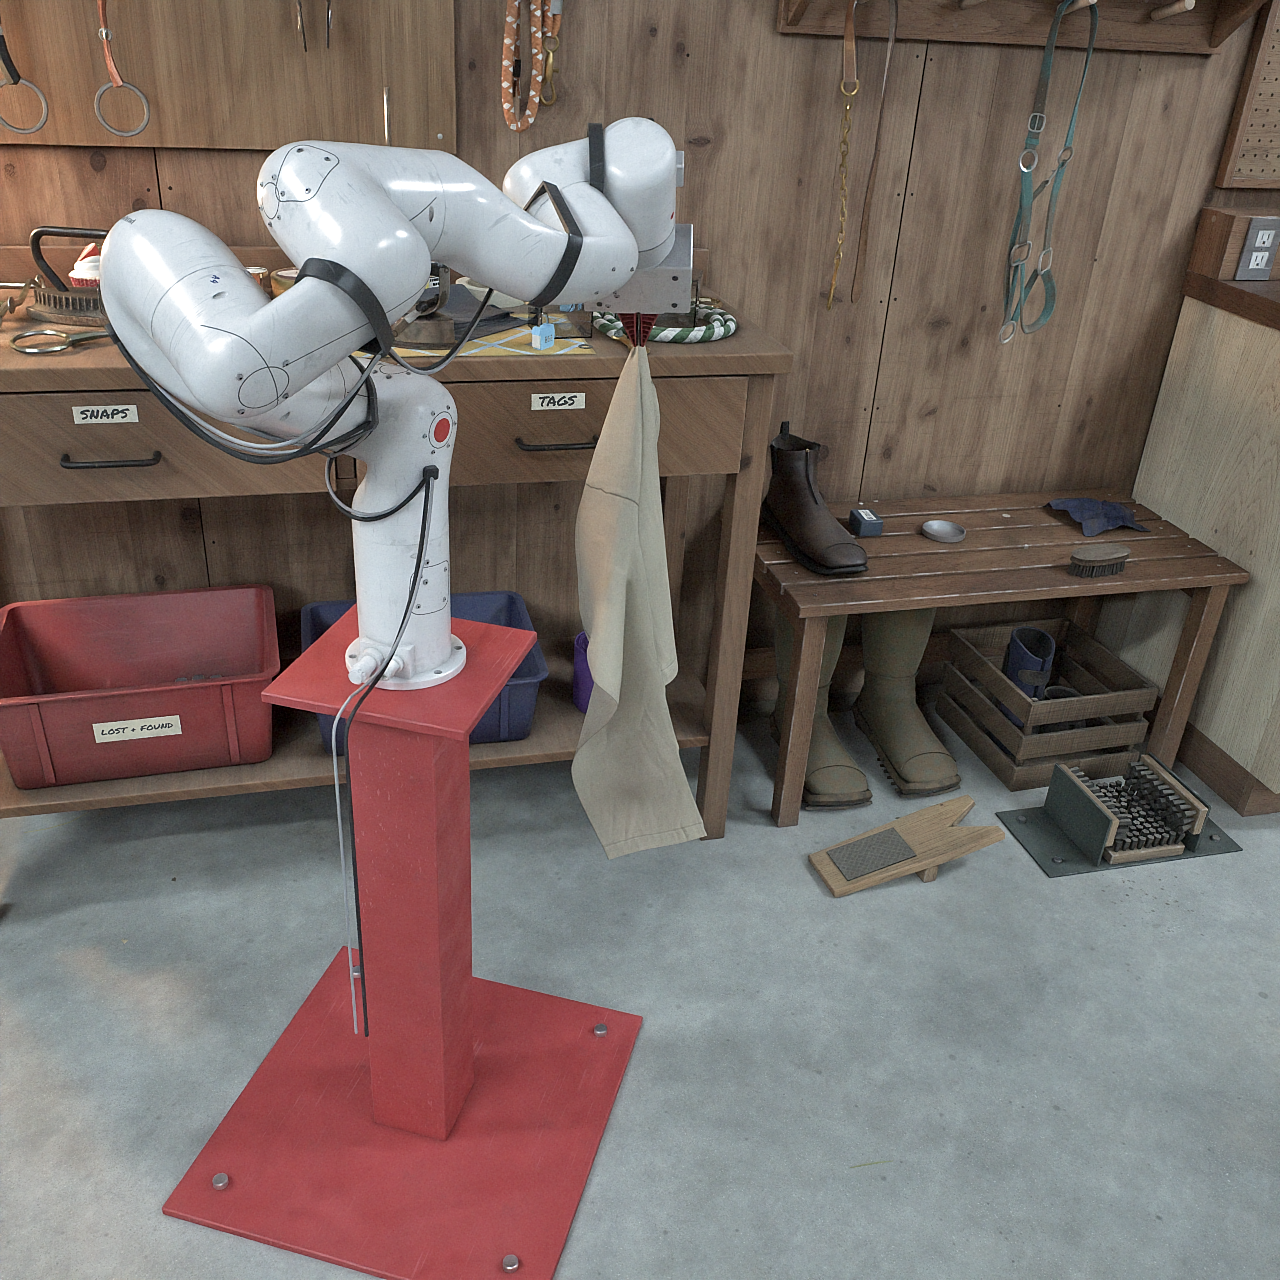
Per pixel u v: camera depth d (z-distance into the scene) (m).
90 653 2.046
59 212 1.806
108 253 0.875
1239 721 2.308
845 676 2.601
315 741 1.988
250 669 2.139
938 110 2.069
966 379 2.332
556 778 2.311
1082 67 2.098
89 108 1.735
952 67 2.040
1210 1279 1.474
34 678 2.031
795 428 2.288
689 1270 1.448
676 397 1.731
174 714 1.831
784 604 2.099
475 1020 1.755
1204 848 2.220
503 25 1.838
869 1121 1.652
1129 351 2.395
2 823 2.106
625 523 1.445
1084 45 2.058
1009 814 2.280
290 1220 1.463
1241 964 1.963
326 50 1.776
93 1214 1.470
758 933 1.966
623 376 1.397
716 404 1.752
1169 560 2.217
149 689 1.783
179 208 1.844
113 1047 1.693
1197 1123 1.679
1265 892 2.127
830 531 2.096
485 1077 1.667
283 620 2.209
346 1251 1.432
